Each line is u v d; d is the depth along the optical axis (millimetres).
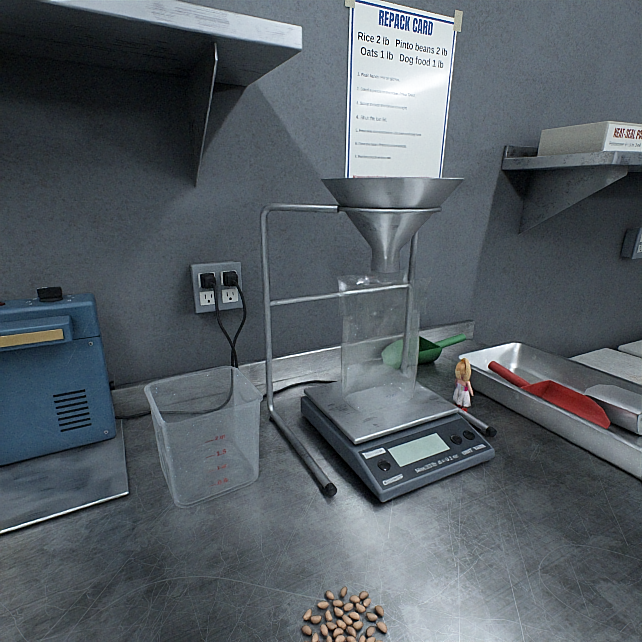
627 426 795
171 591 487
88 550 541
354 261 1054
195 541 553
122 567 517
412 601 477
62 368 680
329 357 1053
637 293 1747
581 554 542
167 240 832
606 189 1452
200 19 536
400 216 626
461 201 1164
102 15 495
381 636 441
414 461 665
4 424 666
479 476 679
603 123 1004
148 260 827
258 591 486
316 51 866
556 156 1054
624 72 1322
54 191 727
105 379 718
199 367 940
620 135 1030
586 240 1484
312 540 554
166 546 546
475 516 598
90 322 680
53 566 520
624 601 485
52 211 733
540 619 462
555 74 1192
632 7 1256
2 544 553
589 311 1623
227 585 494
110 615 462
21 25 537
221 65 682
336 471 686
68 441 717
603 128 1005
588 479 678
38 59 672
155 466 697
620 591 496
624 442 667
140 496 631
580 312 1596
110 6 492
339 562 523
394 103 979
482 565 523
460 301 1276
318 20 851
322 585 494
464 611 467
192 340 914
